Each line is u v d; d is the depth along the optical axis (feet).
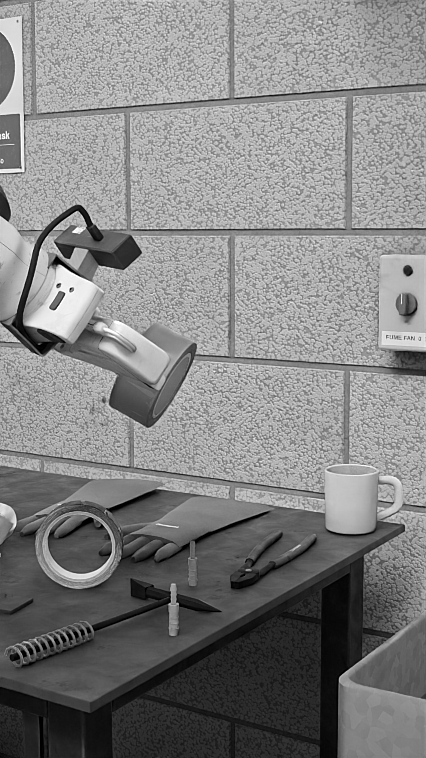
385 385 6.001
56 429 7.287
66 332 3.568
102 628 4.202
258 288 6.356
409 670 4.867
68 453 7.254
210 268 6.514
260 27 6.167
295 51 6.068
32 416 7.388
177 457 6.791
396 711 4.134
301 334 6.240
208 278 6.529
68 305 3.597
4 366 7.473
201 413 6.662
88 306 3.591
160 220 6.666
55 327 3.584
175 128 6.540
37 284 3.629
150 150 6.651
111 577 4.826
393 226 5.876
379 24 5.792
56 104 6.997
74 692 3.614
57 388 7.243
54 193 7.082
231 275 6.456
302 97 6.088
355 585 5.610
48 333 3.608
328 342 6.156
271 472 6.445
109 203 6.858
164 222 6.652
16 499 6.241
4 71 7.182
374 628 6.194
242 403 6.499
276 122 6.178
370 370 6.050
